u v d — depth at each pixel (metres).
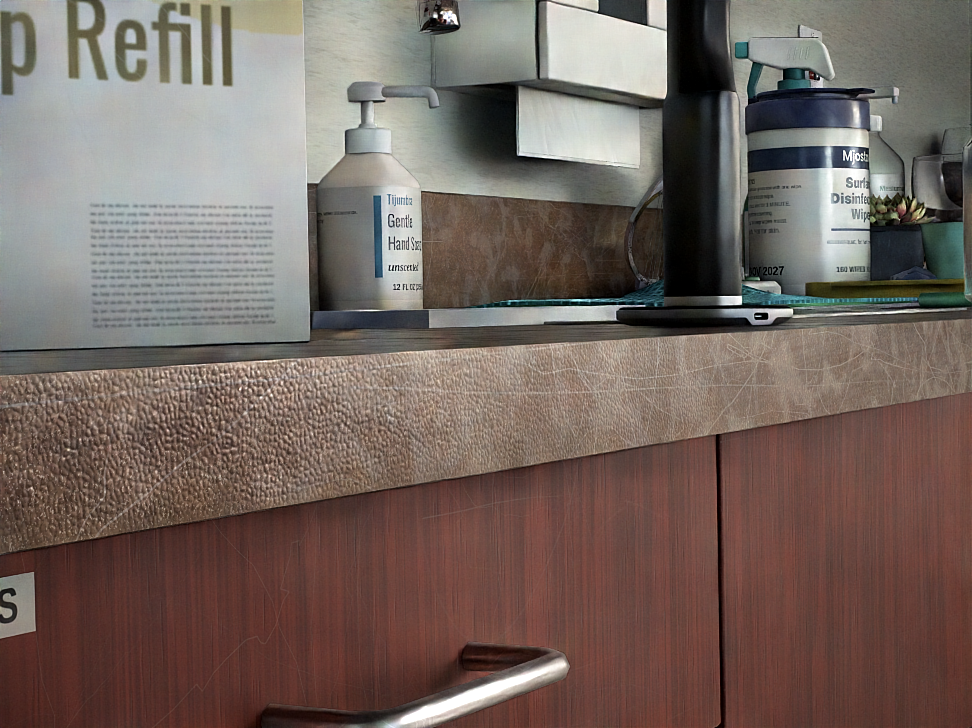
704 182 0.797
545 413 0.553
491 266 1.742
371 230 1.431
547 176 1.865
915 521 0.935
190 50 0.606
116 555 0.444
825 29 2.505
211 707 0.473
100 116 0.590
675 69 0.808
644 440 0.608
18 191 0.577
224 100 0.613
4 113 0.574
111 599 0.442
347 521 0.523
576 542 0.636
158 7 0.600
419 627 0.554
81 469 0.388
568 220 1.868
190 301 0.607
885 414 0.898
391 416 0.485
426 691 0.557
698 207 0.798
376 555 0.535
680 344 0.631
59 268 0.584
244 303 0.618
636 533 0.674
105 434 0.394
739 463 0.752
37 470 0.377
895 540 0.910
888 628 0.901
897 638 0.912
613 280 1.949
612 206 1.949
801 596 0.807
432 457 0.501
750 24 2.293
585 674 0.642
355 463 0.471
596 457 0.649
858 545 0.867
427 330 0.852
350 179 1.437
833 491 0.840
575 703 0.635
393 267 1.435
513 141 1.808
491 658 0.570
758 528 0.768
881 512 0.893
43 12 0.580
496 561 0.592
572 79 1.668
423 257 1.644
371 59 1.606
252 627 0.487
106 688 0.441
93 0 0.589
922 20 2.846
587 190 1.936
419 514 0.554
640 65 1.782
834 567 0.841
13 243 0.576
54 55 0.582
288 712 0.488
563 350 0.563
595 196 1.951
